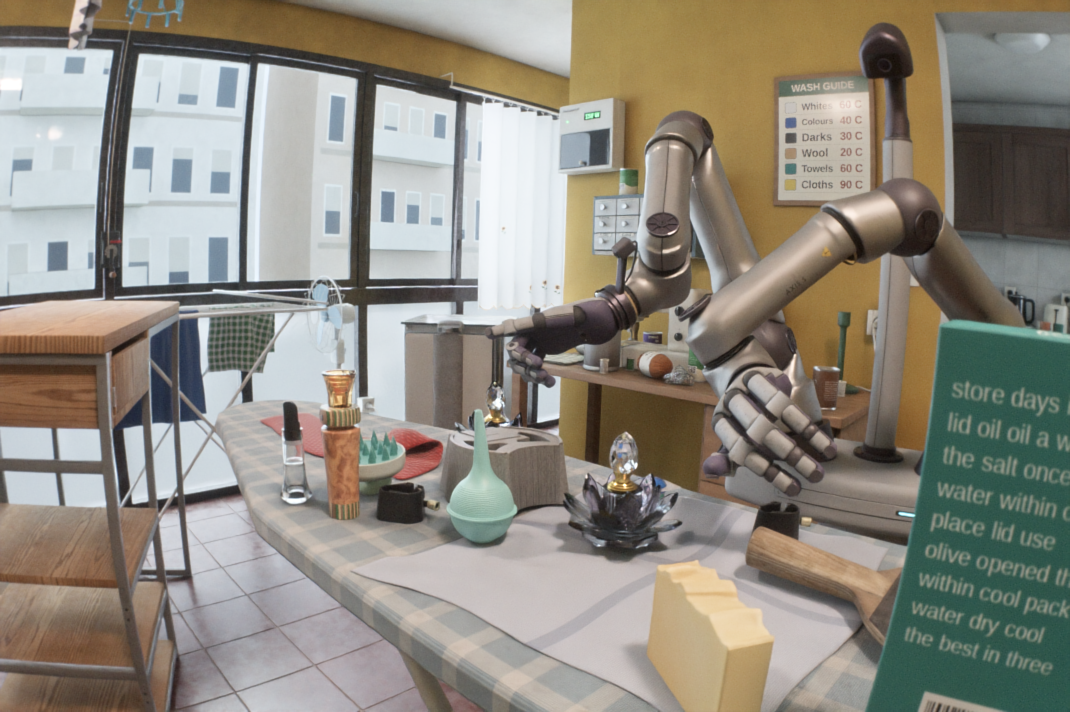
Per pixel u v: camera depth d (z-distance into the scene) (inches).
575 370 86.21
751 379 20.23
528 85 157.85
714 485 72.77
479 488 19.66
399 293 138.45
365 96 125.20
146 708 44.26
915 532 8.35
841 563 16.10
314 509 22.31
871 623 13.73
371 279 135.28
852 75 75.18
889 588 15.41
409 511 21.54
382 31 125.01
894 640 8.58
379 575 17.63
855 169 77.08
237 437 30.92
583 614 16.05
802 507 37.01
